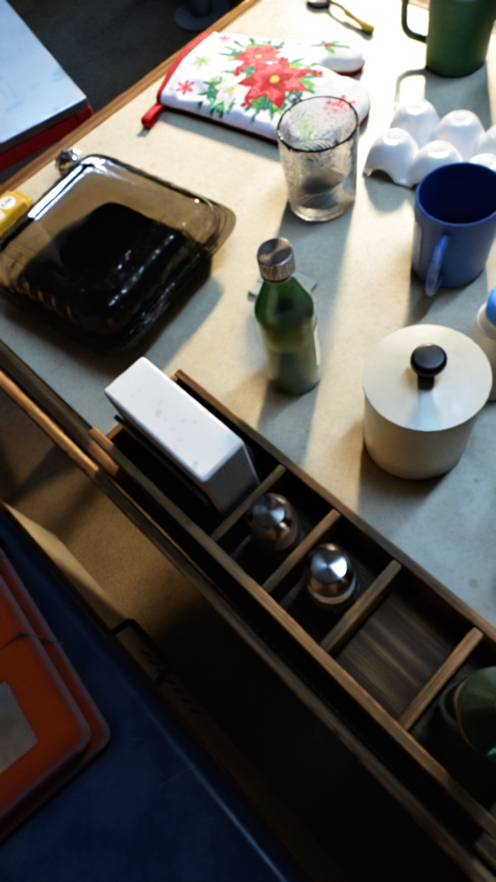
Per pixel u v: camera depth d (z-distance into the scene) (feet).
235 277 2.169
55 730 2.144
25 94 3.037
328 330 2.004
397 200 2.208
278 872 2.190
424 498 1.697
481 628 1.361
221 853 2.237
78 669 2.613
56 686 2.259
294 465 1.607
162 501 1.549
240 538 1.664
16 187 2.575
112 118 2.678
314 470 1.787
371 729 1.467
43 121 2.932
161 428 1.463
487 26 2.291
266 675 3.872
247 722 3.770
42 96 3.007
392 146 2.171
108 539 4.459
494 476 1.695
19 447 4.943
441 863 3.314
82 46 7.369
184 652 4.014
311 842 3.114
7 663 2.274
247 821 2.285
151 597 4.214
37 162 2.625
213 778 2.368
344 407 1.865
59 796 2.406
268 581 1.480
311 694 1.415
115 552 4.405
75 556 4.441
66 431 1.992
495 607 1.544
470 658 1.477
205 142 2.513
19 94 3.044
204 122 2.570
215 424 1.445
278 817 2.948
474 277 1.975
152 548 4.373
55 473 4.782
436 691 1.319
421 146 2.271
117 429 1.746
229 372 1.992
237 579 1.429
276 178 2.357
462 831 1.352
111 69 7.070
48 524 4.591
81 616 2.736
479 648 1.484
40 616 2.639
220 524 1.567
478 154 2.175
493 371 1.677
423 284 2.025
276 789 3.587
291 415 1.882
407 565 1.446
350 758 3.598
